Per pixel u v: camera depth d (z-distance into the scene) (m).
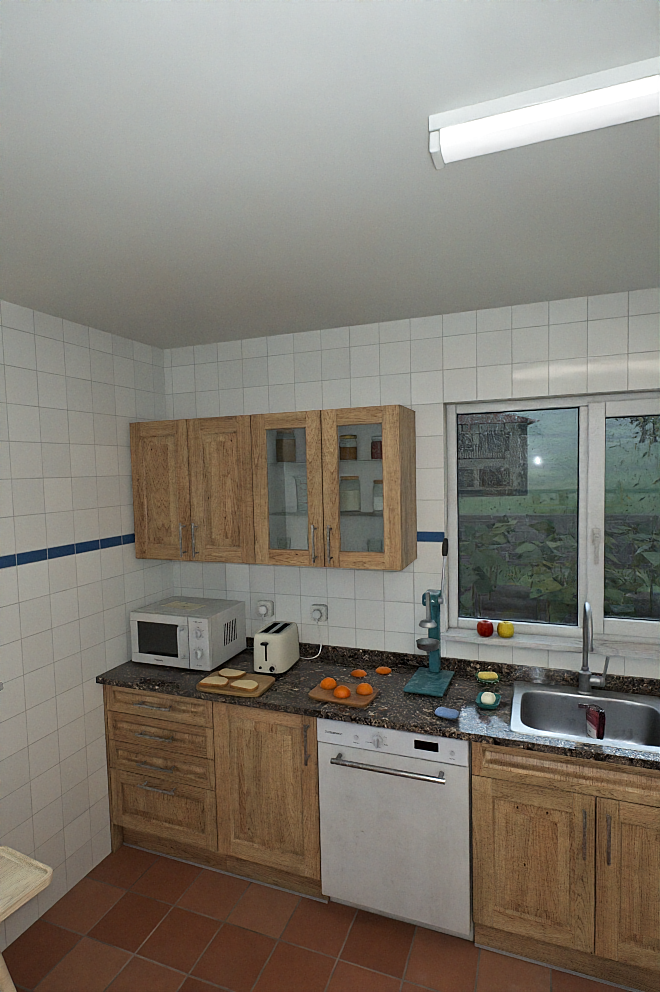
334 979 1.977
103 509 2.623
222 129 1.097
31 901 2.249
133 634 2.720
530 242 1.696
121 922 2.251
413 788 2.060
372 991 1.928
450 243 1.688
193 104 1.021
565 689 2.289
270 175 1.273
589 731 2.005
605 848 1.844
